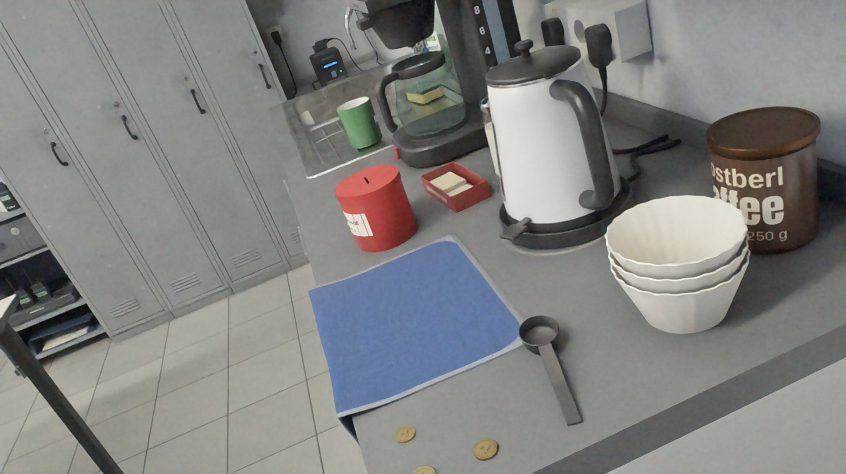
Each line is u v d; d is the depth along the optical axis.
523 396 0.591
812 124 0.613
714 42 0.807
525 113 0.739
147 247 2.818
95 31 2.441
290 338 2.525
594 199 0.725
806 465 0.612
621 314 0.648
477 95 1.209
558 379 0.581
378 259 0.920
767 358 0.540
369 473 0.568
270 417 2.130
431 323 0.736
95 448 1.932
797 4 0.663
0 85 2.425
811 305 0.577
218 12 2.531
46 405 2.666
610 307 0.663
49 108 2.501
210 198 2.809
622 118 1.076
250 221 2.899
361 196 0.893
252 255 2.964
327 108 2.085
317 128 1.688
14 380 2.961
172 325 2.946
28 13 2.360
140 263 2.837
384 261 0.909
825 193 0.708
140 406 2.436
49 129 2.529
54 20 2.391
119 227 2.751
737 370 0.539
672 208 0.632
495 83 0.749
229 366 2.488
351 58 2.995
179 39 2.530
